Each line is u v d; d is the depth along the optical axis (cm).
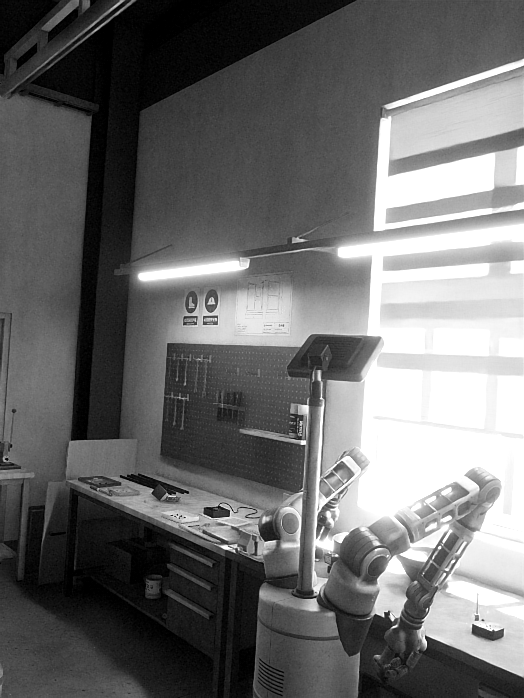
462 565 319.7
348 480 266.2
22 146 567.0
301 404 409.5
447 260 342.2
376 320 378.9
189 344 509.9
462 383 330.9
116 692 355.9
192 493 472.3
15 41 561.2
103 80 610.9
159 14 572.7
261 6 468.4
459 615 265.5
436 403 342.0
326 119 410.6
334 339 233.4
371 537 208.1
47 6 577.9
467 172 336.3
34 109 572.8
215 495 470.1
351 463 265.7
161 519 392.1
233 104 487.7
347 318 387.2
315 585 230.3
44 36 425.8
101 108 610.3
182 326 523.2
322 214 408.4
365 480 376.1
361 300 379.6
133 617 458.5
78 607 470.5
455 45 340.1
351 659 211.6
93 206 607.6
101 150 611.3
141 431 563.6
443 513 214.7
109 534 529.6
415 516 212.6
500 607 277.4
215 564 349.5
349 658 210.8
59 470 594.6
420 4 359.1
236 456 456.6
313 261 412.2
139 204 589.4
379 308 375.3
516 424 307.5
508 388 311.7
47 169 581.2
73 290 599.0
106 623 445.6
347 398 383.6
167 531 388.5
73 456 519.0
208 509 406.4
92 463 529.7
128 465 550.4
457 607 274.4
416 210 359.6
